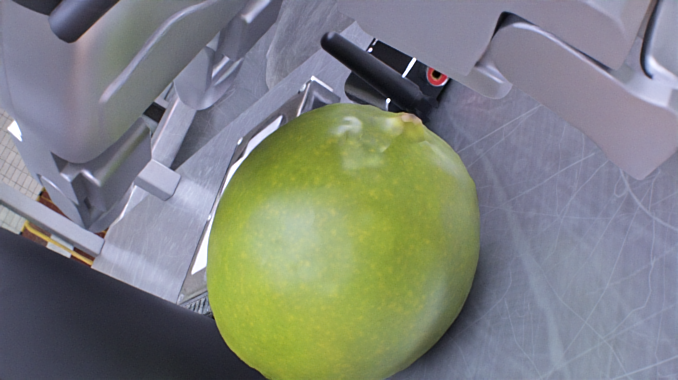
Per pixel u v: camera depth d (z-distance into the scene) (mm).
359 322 129
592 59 68
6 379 132
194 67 195
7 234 163
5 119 4398
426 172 134
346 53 195
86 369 144
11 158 4357
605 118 73
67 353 143
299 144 135
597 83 69
